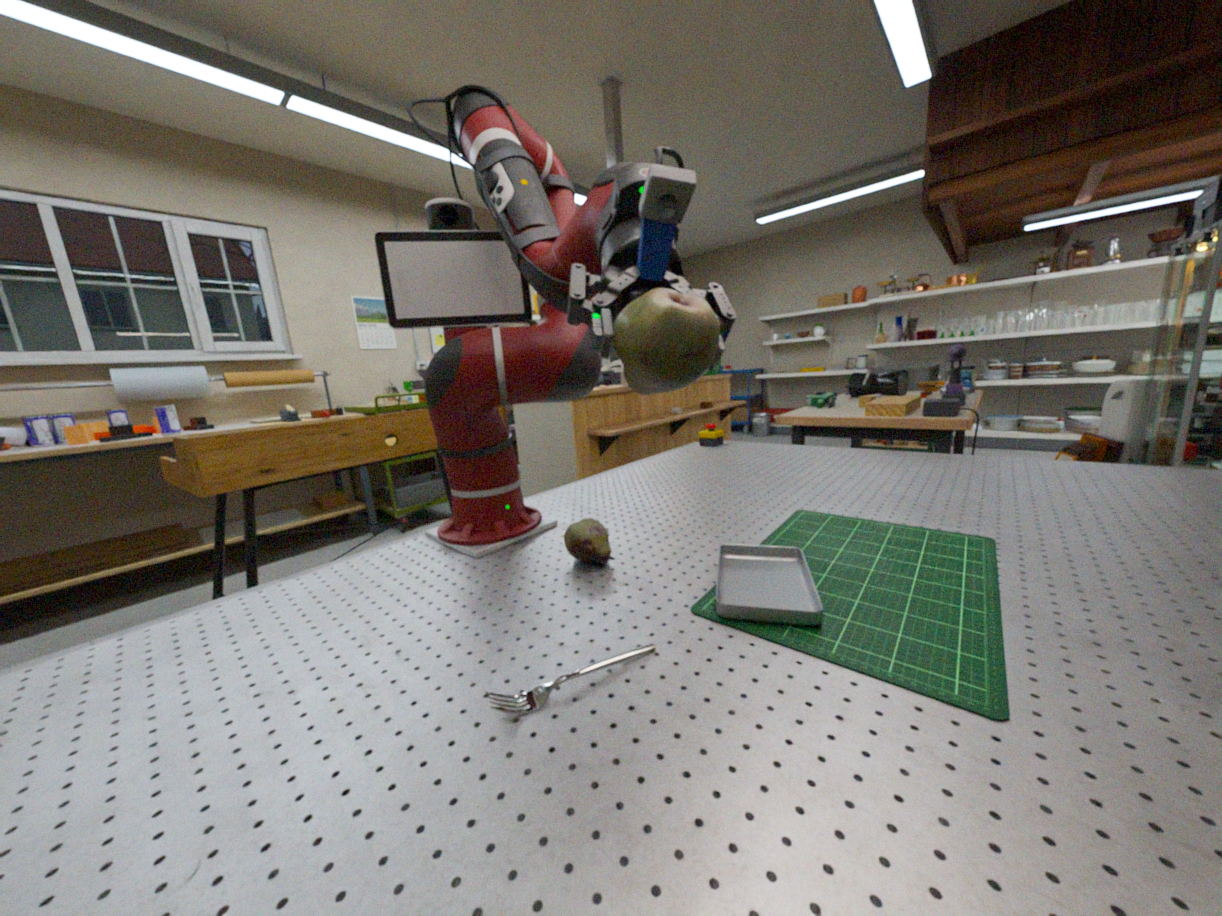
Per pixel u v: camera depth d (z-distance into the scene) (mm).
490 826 300
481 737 375
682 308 275
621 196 389
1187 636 434
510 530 816
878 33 2289
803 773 321
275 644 538
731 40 2261
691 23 2129
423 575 701
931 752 330
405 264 740
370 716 408
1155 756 314
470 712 404
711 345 283
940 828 278
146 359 2576
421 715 405
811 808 296
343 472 3486
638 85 2565
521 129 735
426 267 748
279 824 312
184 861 292
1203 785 292
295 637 550
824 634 475
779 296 5929
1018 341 4408
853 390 2152
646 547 746
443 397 719
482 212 4215
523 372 703
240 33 1992
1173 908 231
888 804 295
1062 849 261
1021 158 2382
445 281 759
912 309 4937
